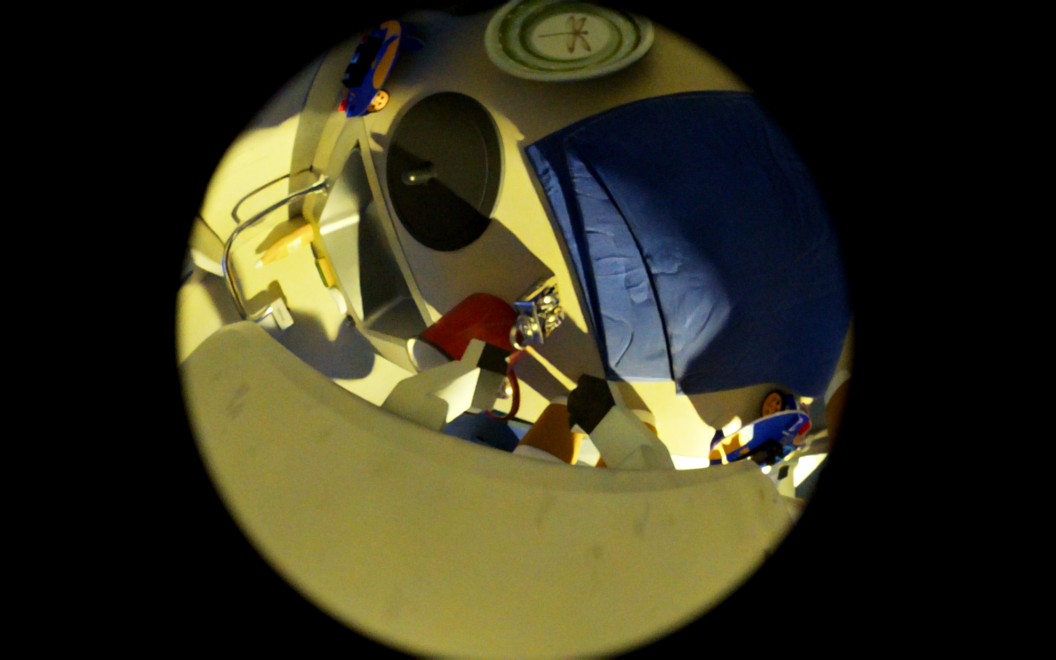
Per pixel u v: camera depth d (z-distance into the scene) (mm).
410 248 217
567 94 68
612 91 56
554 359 204
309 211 357
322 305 552
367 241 492
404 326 436
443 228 170
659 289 108
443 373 54
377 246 519
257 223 238
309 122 107
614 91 56
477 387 66
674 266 96
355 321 575
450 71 73
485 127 98
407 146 129
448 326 157
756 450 82
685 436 168
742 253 66
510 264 166
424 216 171
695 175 60
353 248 463
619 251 111
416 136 119
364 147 150
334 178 212
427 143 121
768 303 65
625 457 58
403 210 179
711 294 89
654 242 95
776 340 68
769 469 161
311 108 81
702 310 98
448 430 1123
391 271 554
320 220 335
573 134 66
